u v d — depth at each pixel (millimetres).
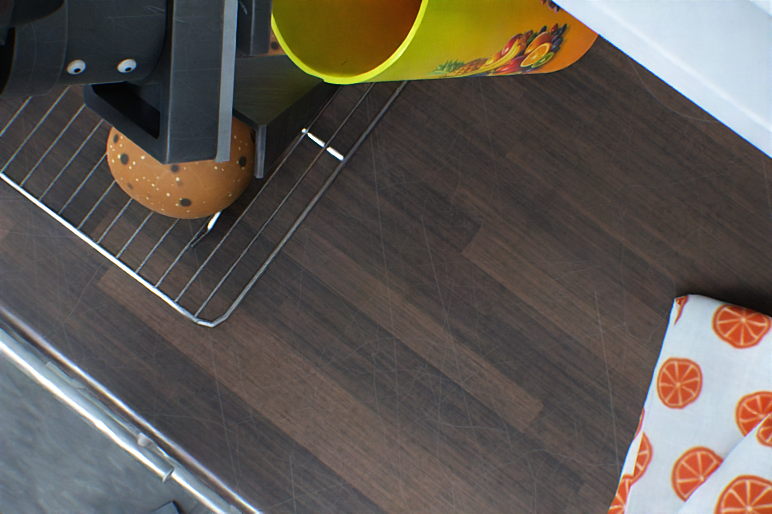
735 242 1012
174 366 1011
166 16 588
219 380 1009
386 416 1001
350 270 1018
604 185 1021
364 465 996
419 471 994
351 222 1023
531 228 1018
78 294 1021
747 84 534
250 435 1002
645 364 1001
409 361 1006
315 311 1014
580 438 994
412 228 1021
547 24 708
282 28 687
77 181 1034
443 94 1035
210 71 598
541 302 1010
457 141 1029
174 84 593
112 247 1026
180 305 1002
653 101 1029
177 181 975
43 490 1904
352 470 996
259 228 1024
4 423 1919
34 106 1044
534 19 699
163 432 1005
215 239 1024
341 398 1004
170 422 1005
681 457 975
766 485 947
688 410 979
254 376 1008
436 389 1003
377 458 997
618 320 1006
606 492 988
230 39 598
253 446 1001
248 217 1026
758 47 536
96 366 1013
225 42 598
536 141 1027
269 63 685
